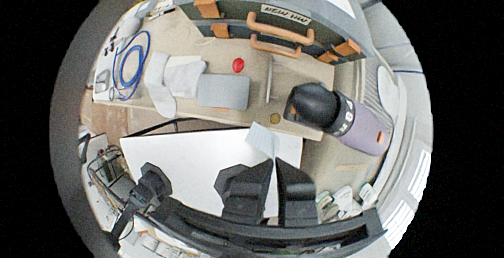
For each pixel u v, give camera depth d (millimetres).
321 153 420
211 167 420
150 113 1150
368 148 93
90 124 1300
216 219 54
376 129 79
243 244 54
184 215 56
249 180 72
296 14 115
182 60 281
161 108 320
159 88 298
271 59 263
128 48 257
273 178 421
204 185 446
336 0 65
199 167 423
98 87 278
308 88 94
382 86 223
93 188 731
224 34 223
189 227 67
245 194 66
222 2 118
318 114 94
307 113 99
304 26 141
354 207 367
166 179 445
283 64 276
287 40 220
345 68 296
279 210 82
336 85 353
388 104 240
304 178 67
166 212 56
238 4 122
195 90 287
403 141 241
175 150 411
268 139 151
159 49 269
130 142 421
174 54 276
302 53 261
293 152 390
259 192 64
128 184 1394
